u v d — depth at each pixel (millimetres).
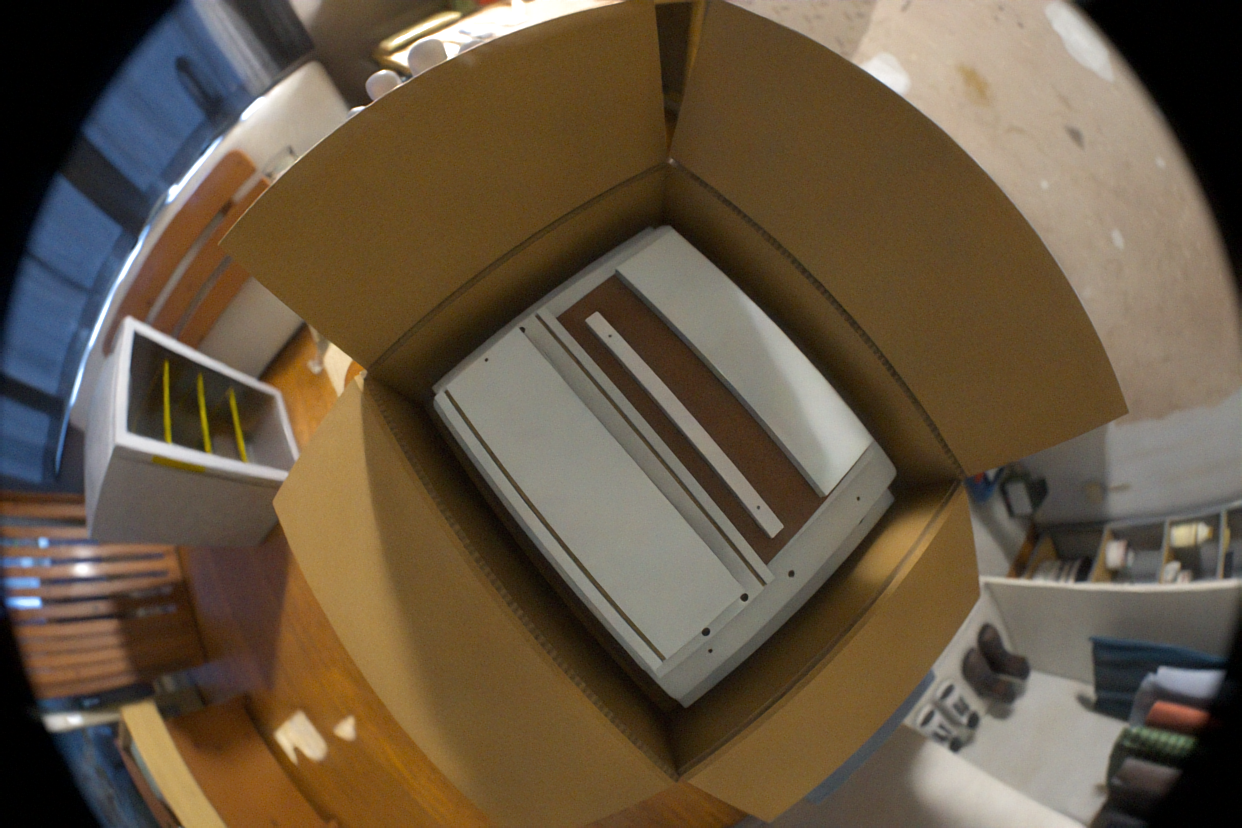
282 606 1100
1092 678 507
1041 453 975
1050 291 140
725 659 347
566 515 308
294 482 320
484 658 281
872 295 285
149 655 670
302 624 1092
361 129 157
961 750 907
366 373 321
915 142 162
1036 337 168
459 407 327
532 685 275
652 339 377
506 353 329
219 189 556
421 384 404
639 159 336
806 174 255
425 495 297
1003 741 750
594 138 285
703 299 370
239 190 647
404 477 298
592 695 277
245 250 154
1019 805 292
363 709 1046
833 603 337
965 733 927
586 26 179
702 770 264
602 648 398
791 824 820
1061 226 467
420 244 266
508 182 274
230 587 1102
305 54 467
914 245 221
